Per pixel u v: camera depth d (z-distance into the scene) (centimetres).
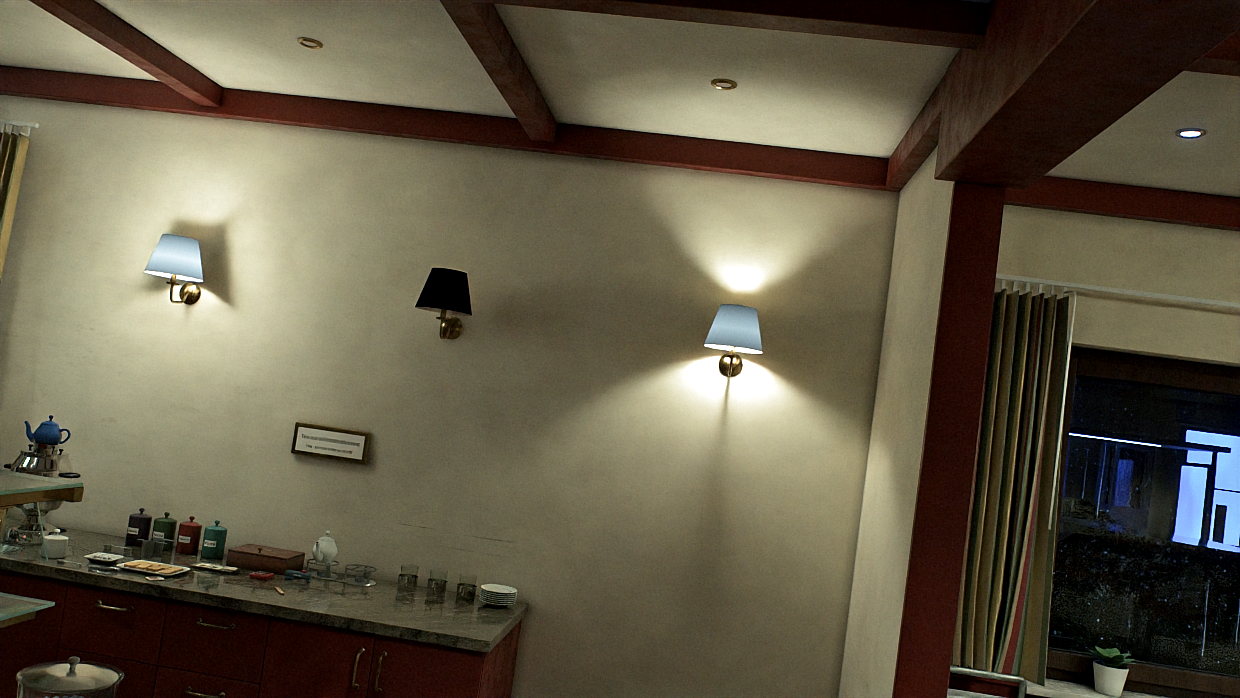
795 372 401.6
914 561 284.0
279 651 344.5
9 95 445.5
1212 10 164.6
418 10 307.8
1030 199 390.6
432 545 411.0
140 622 350.3
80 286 435.1
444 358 416.4
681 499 402.3
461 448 412.8
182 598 347.3
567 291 413.3
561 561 405.2
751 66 316.8
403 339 418.7
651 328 408.7
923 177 352.7
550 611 404.1
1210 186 374.4
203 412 425.1
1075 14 177.2
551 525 406.7
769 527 398.0
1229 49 242.1
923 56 289.2
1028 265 395.6
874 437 385.9
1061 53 190.7
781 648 394.0
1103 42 183.1
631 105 375.1
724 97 350.9
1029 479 378.9
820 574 394.7
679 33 297.6
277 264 426.8
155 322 430.3
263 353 424.4
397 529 412.9
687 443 403.7
